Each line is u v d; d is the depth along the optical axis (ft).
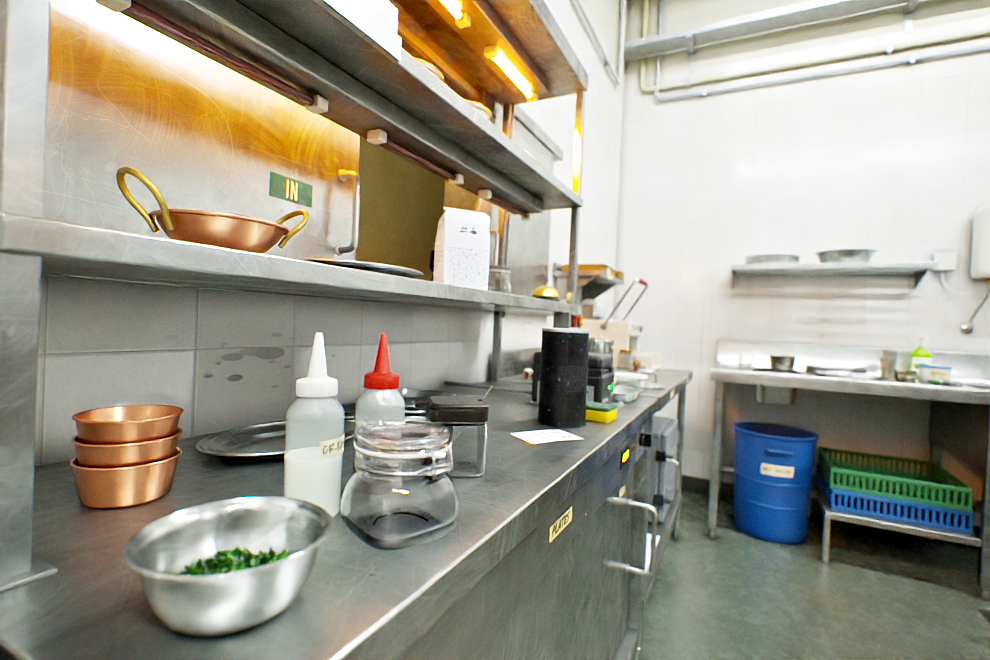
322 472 1.590
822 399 9.461
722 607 6.173
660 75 10.923
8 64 1.139
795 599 6.435
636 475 4.753
